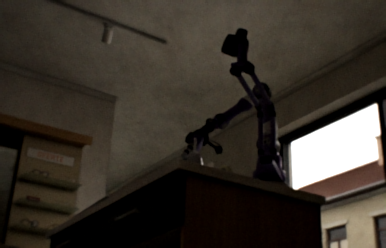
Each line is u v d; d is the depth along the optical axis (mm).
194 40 4275
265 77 4751
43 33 4265
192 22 4061
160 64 4620
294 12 3906
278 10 3892
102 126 5037
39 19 4099
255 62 4535
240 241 1715
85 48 4438
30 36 4310
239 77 1822
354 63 4325
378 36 4125
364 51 4259
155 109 5396
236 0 3807
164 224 1686
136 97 5180
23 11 4015
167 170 1716
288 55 4420
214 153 5746
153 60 4566
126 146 6288
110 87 5020
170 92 5065
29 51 4511
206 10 3923
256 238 1753
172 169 1689
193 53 4445
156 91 5057
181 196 1656
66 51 4490
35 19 4100
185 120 5599
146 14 3993
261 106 1958
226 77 4776
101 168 4890
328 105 4480
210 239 1658
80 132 4898
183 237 1612
